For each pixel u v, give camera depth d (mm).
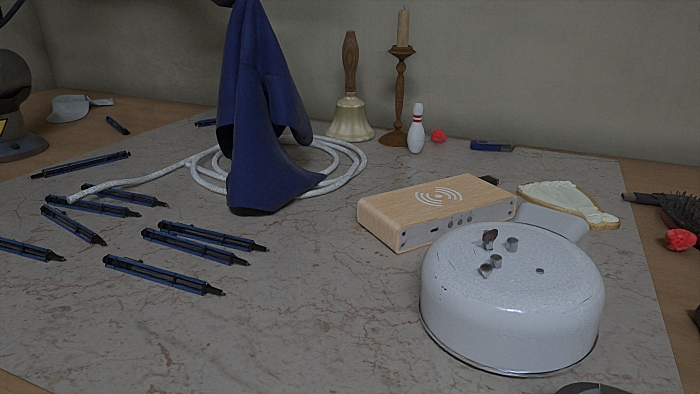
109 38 968
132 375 287
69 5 978
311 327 328
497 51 679
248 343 313
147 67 957
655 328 330
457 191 475
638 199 515
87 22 976
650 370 294
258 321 334
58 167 585
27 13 1005
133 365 295
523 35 657
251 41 492
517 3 645
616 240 443
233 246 424
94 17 963
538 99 682
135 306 348
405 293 365
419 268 397
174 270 392
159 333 322
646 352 308
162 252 418
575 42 635
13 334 320
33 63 1035
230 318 337
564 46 642
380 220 426
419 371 292
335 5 749
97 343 312
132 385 280
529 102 688
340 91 804
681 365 299
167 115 854
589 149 680
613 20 608
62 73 1066
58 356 301
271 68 503
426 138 733
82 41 1002
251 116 483
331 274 388
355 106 708
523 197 527
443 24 695
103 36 973
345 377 287
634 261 410
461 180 501
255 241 437
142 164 620
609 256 417
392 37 732
